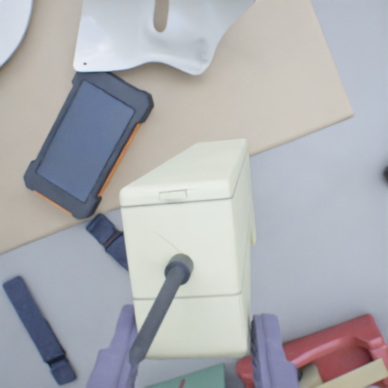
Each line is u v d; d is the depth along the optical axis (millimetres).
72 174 496
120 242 514
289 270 494
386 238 473
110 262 524
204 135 485
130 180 505
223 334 194
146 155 498
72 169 495
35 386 567
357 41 447
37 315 545
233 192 195
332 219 479
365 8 441
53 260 535
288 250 491
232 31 464
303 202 481
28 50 499
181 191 185
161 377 538
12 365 567
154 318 138
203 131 484
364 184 468
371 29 444
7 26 481
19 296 545
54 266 536
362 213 473
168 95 484
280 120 470
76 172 495
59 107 504
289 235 488
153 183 193
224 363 523
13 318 556
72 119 486
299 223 485
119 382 173
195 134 486
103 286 531
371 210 471
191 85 478
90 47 468
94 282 532
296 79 462
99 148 487
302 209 482
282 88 465
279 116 470
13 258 543
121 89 472
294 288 497
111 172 496
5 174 527
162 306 147
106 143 484
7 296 552
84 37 465
